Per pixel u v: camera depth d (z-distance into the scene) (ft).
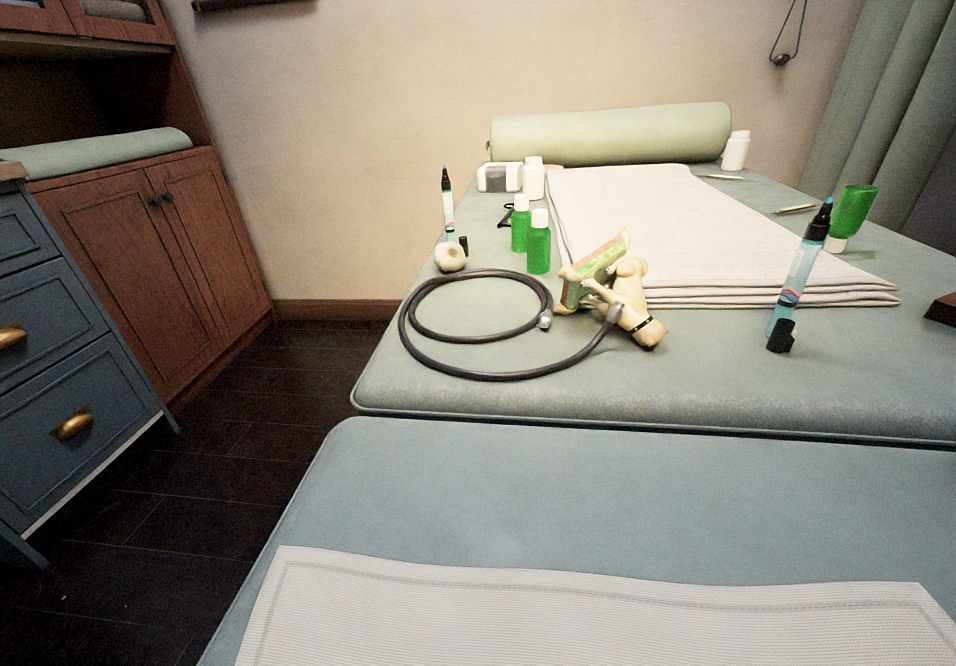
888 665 0.614
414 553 0.815
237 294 5.773
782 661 0.625
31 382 3.251
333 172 5.321
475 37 4.287
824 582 0.714
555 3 4.031
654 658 0.638
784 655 0.630
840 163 3.841
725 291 1.497
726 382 1.164
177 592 3.120
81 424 3.537
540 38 4.202
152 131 4.736
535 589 0.736
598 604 0.707
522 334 1.463
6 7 3.238
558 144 3.582
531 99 4.514
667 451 0.976
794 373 1.173
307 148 5.204
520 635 0.678
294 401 4.941
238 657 0.685
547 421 1.181
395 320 1.654
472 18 4.203
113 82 5.035
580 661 0.642
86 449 3.656
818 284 1.468
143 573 3.270
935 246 4.667
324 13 4.387
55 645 2.898
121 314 4.129
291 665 0.669
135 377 4.086
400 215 5.498
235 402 5.013
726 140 3.397
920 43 3.092
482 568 0.775
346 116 4.921
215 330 5.379
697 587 0.717
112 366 3.860
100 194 3.909
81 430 3.611
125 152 4.272
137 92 5.052
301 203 5.628
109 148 4.138
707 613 0.683
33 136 4.538
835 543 0.767
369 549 0.830
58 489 3.455
